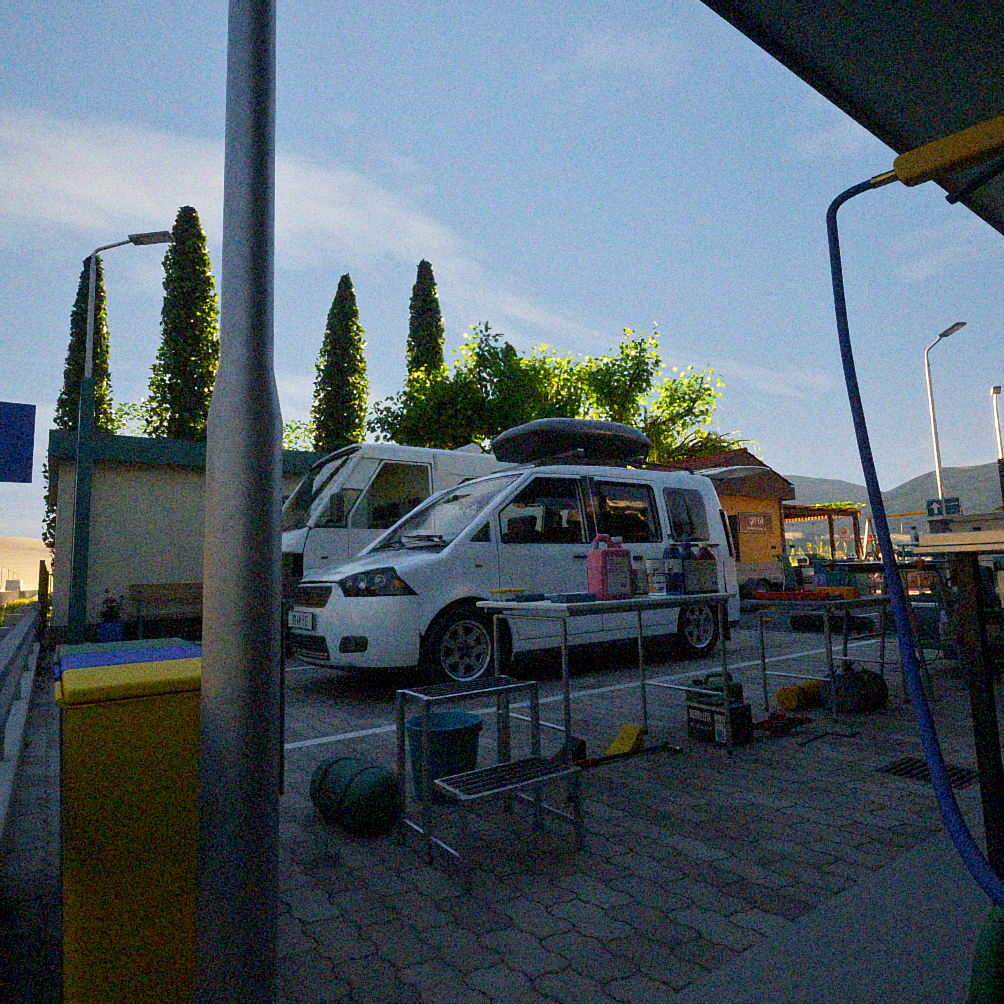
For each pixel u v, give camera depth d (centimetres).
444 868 178.3
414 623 410.9
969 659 116.9
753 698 394.8
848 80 218.6
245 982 97.0
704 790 234.3
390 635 405.2
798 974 127.3
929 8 189.9
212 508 105.3
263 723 103.0
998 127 62.0
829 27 196.4
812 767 256.9
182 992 117.7
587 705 389.5
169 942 117.0
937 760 45.3
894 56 208.2
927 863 172.3
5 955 142.6
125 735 115.4
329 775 216.7
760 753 278.4
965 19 194.0
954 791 225.3
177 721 120.3
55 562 846.9
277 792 105.1
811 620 779.7
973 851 36.3
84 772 111.5
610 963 132.8
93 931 110.6
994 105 231.6
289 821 216.8
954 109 233.5
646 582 259.7
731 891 160.7
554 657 477.2
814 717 340.8
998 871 112.1
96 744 112.8
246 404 107.1
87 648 182.7
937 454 1312.0
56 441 839.3
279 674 108.3
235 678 101.3
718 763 266.0
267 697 104.0
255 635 103.4
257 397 108.3
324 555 683.5
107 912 111.9
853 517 2076.1
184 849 119.5
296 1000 124.2
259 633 104.0
